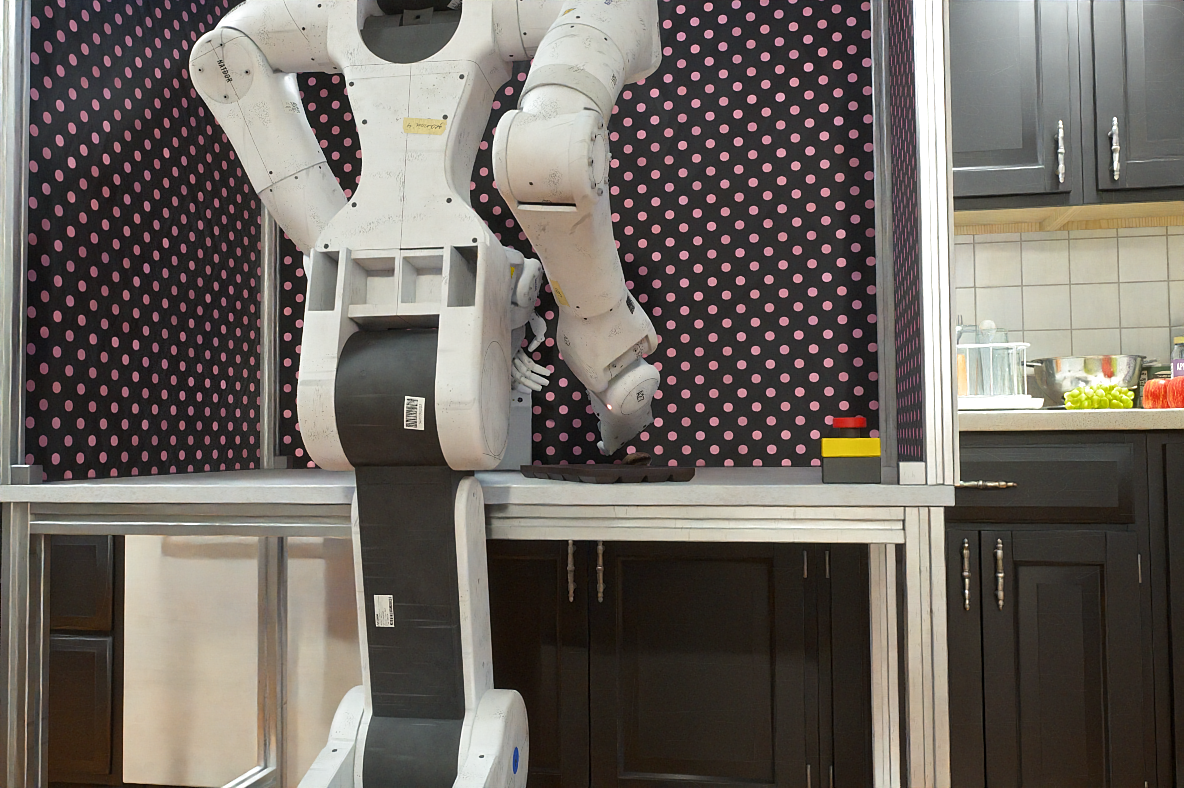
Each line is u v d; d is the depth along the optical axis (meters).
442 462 1.100
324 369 1.086
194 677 2.271
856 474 1.231
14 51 1.438
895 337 1.871
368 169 1.144
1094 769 1.924
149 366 1.769
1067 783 1.932
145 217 1.765
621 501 1.240
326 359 1.089
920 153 1.186
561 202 0.983
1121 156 2.227
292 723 2.224
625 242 2.013
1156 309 2.501
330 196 1.256
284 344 2.151
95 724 2.308
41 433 1.516
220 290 1.989
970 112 2.291
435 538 1.123
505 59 1.203
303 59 1.218
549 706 2.122
